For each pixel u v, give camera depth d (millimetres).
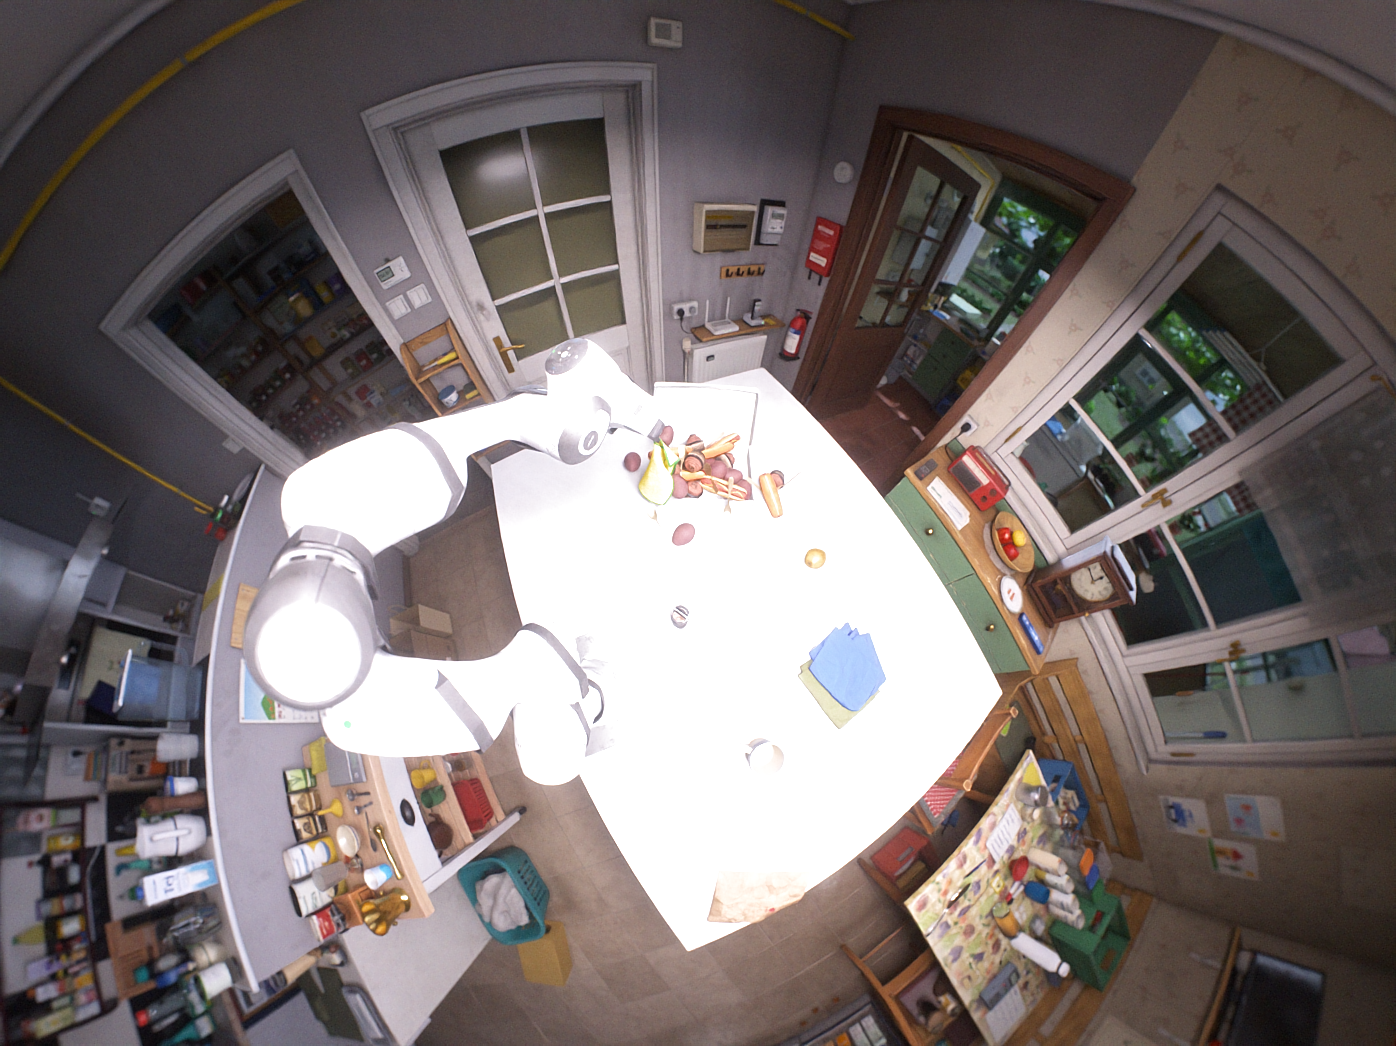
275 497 689
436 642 1315
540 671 344
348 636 124
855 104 516
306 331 1096
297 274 706
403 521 203
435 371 900
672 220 967
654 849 504
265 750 315
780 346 1920
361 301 576
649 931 794
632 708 663
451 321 869
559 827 1068
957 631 758
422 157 378
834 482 1007
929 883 457
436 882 417
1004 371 745
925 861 877
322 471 138
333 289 1002
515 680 308
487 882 693
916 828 1015
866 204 839
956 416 1029
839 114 596
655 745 635
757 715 674
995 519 862
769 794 576
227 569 391
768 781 593
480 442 357
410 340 817
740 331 1547
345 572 140
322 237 335
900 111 424
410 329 788
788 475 1011
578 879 928
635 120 563
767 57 393
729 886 445
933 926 355
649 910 864
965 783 534
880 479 2135
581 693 399
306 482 127
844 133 654
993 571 842
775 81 485
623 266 1129
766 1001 522
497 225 721
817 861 477
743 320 1598
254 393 969
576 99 443
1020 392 719
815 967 627
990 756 905
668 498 866
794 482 999
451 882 670
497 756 1215
